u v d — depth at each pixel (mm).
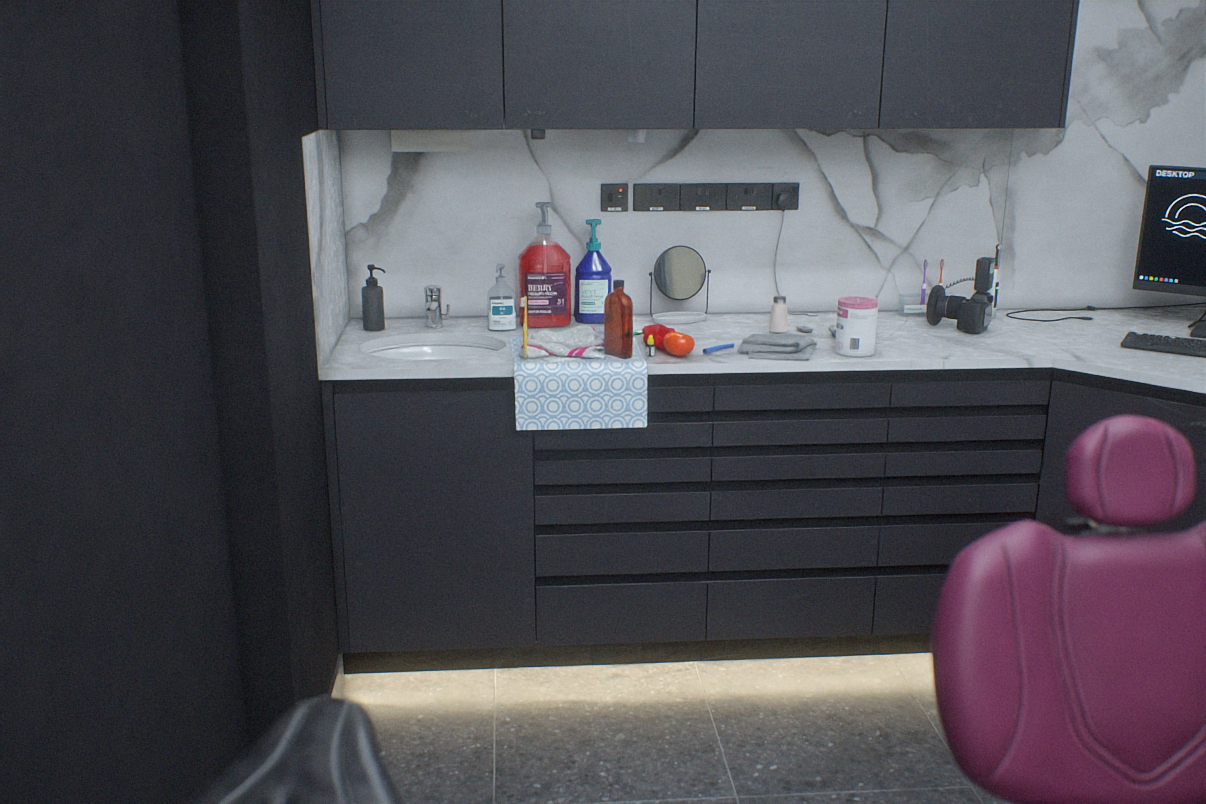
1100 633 1838
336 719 1712
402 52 3142
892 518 3424
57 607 1601
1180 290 3529
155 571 2042
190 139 2322
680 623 3435
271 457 2526
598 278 3591
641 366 3171
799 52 3221
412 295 3687
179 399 2211
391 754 3075
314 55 3128
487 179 3601
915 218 3739
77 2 1721
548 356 3234
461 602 3361
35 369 1542
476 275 3684
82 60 1737
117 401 1862
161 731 2059
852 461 3327
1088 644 1837
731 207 3674
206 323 2420
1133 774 1842
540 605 3383
